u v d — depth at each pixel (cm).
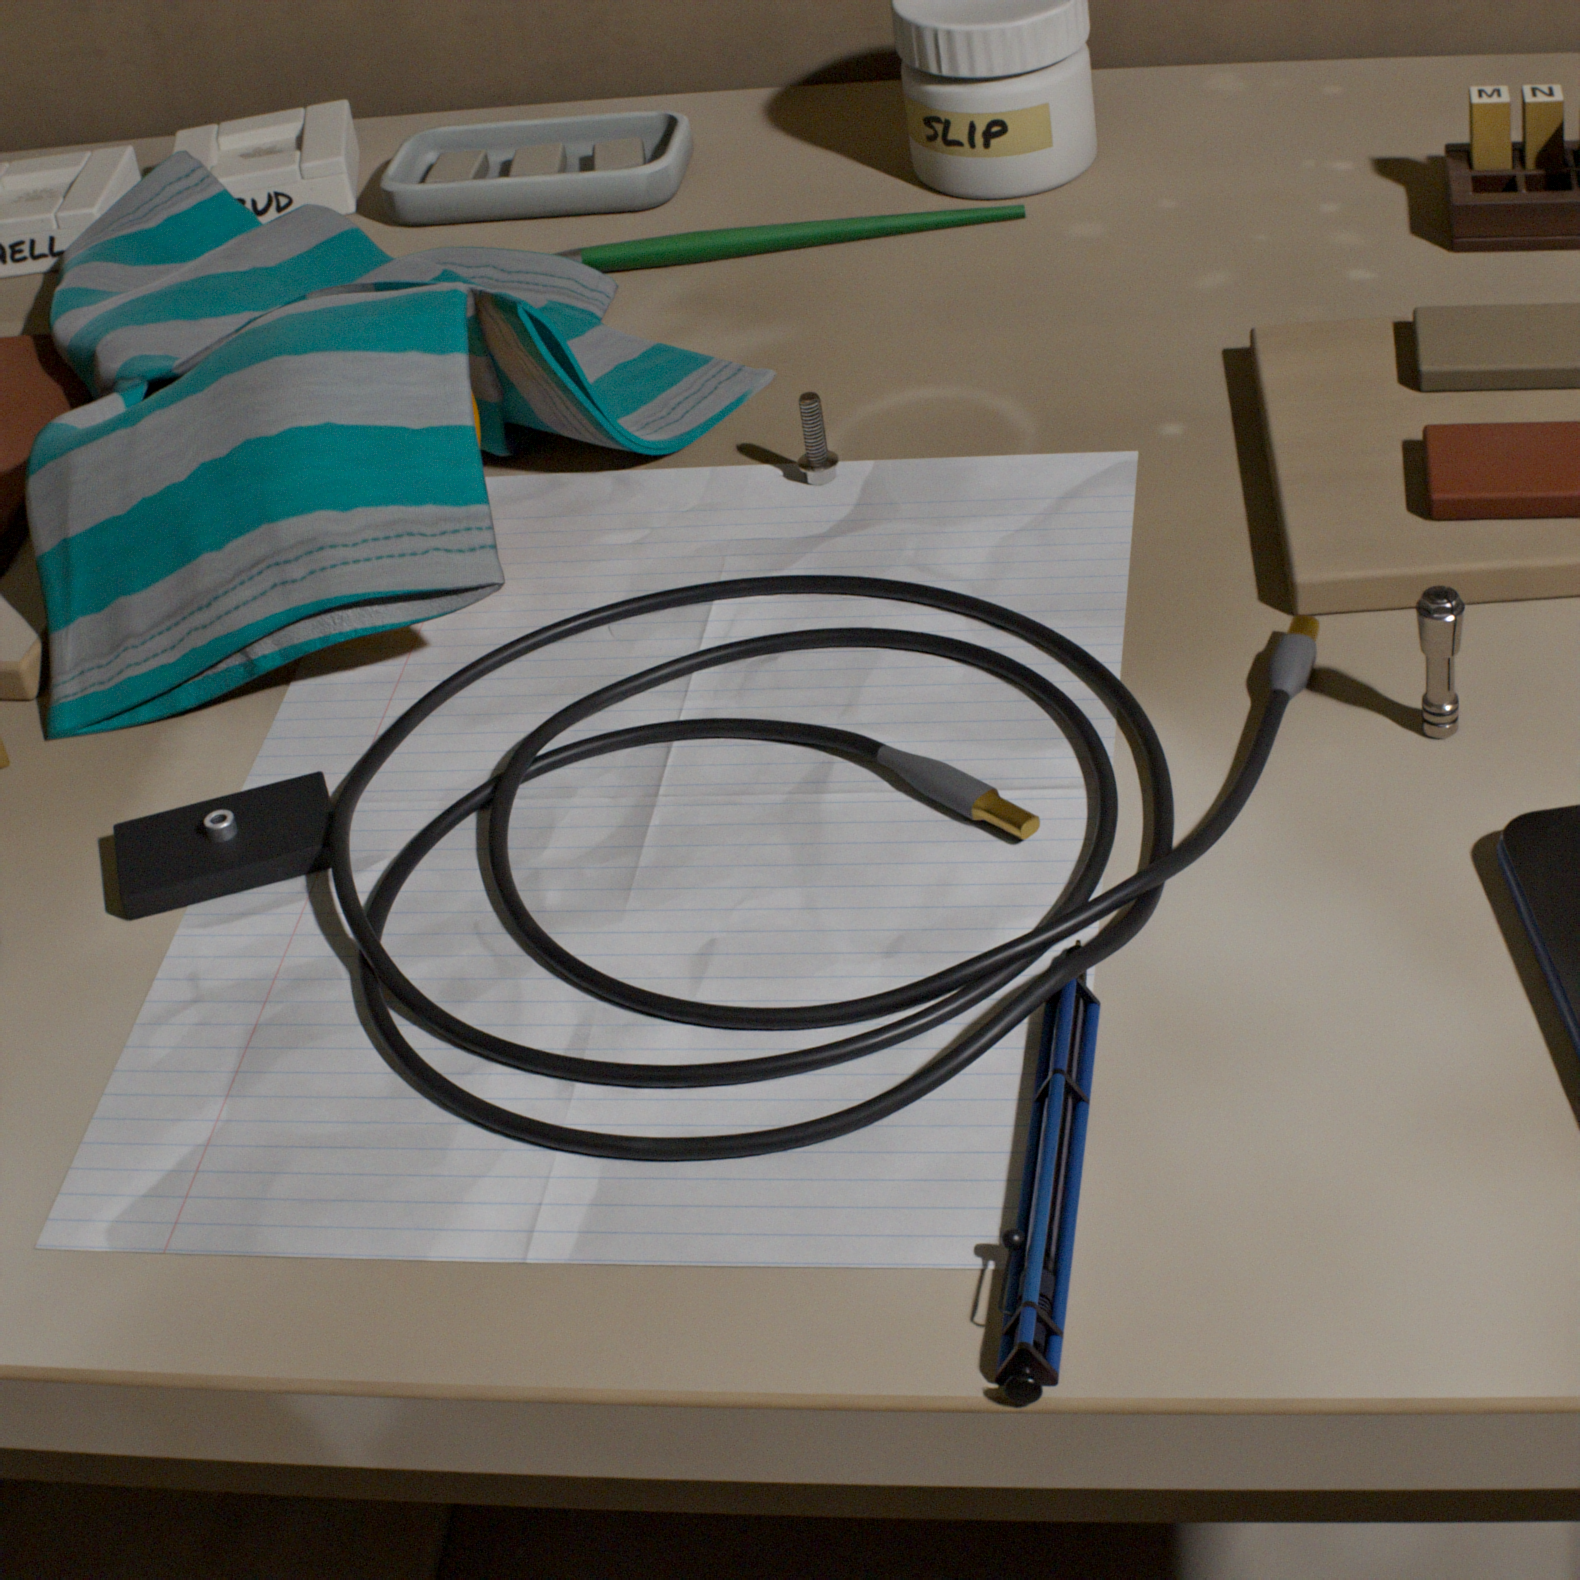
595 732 70.3
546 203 93.4
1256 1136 56.4
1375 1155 55.6
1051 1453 52.5
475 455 71.2
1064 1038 57.9
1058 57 88.2
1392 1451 51.3
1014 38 87.2
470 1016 62.4
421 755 70.5
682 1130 58.7
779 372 83.5
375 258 90.2
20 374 85.3
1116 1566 113.2
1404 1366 51.2
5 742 73.5
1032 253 87.6
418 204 94.0
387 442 71.1
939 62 88.3
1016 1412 51.9
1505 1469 51.2
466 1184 58.2
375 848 67.7
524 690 72.1
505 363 77.4
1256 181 89.7
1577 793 63.5
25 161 99.1
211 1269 57.2
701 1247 56.0
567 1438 54.2
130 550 73.0
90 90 104.5
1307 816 64.1
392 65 102.4
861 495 77.4
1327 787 64.9
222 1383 54.8
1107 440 78.1
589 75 101.6
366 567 70.5
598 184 92.7
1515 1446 50.8
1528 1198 54.1
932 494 77.0
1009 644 70.9
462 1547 118.3
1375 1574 111.0
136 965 65.4
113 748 72.6
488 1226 57.2
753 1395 52.9
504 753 70.1
